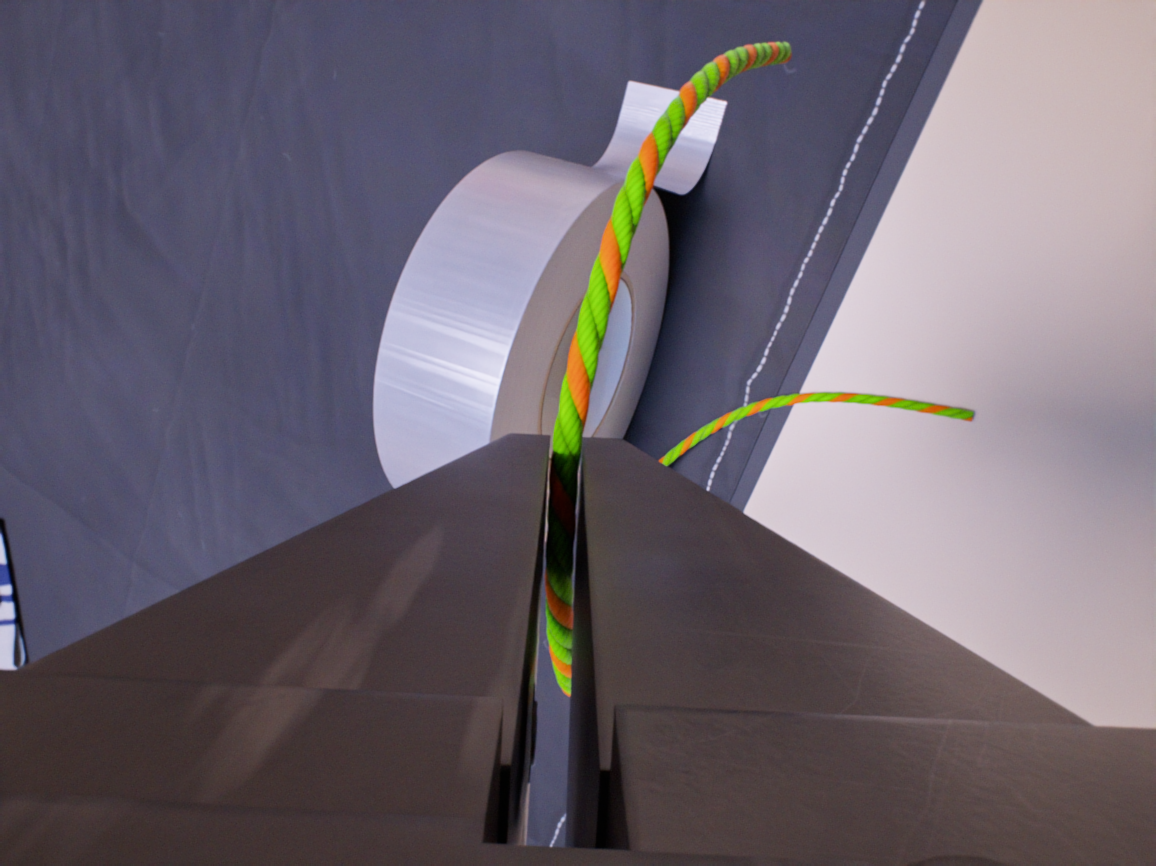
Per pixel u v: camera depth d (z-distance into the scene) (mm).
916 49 274
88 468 457
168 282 416
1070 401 271
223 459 417
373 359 374
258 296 395
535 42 325
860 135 284
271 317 393
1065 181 263
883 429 295
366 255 368
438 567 61
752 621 54
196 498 428
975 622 291
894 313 288
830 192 290
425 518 72
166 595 444
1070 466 273
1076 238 264
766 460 312
